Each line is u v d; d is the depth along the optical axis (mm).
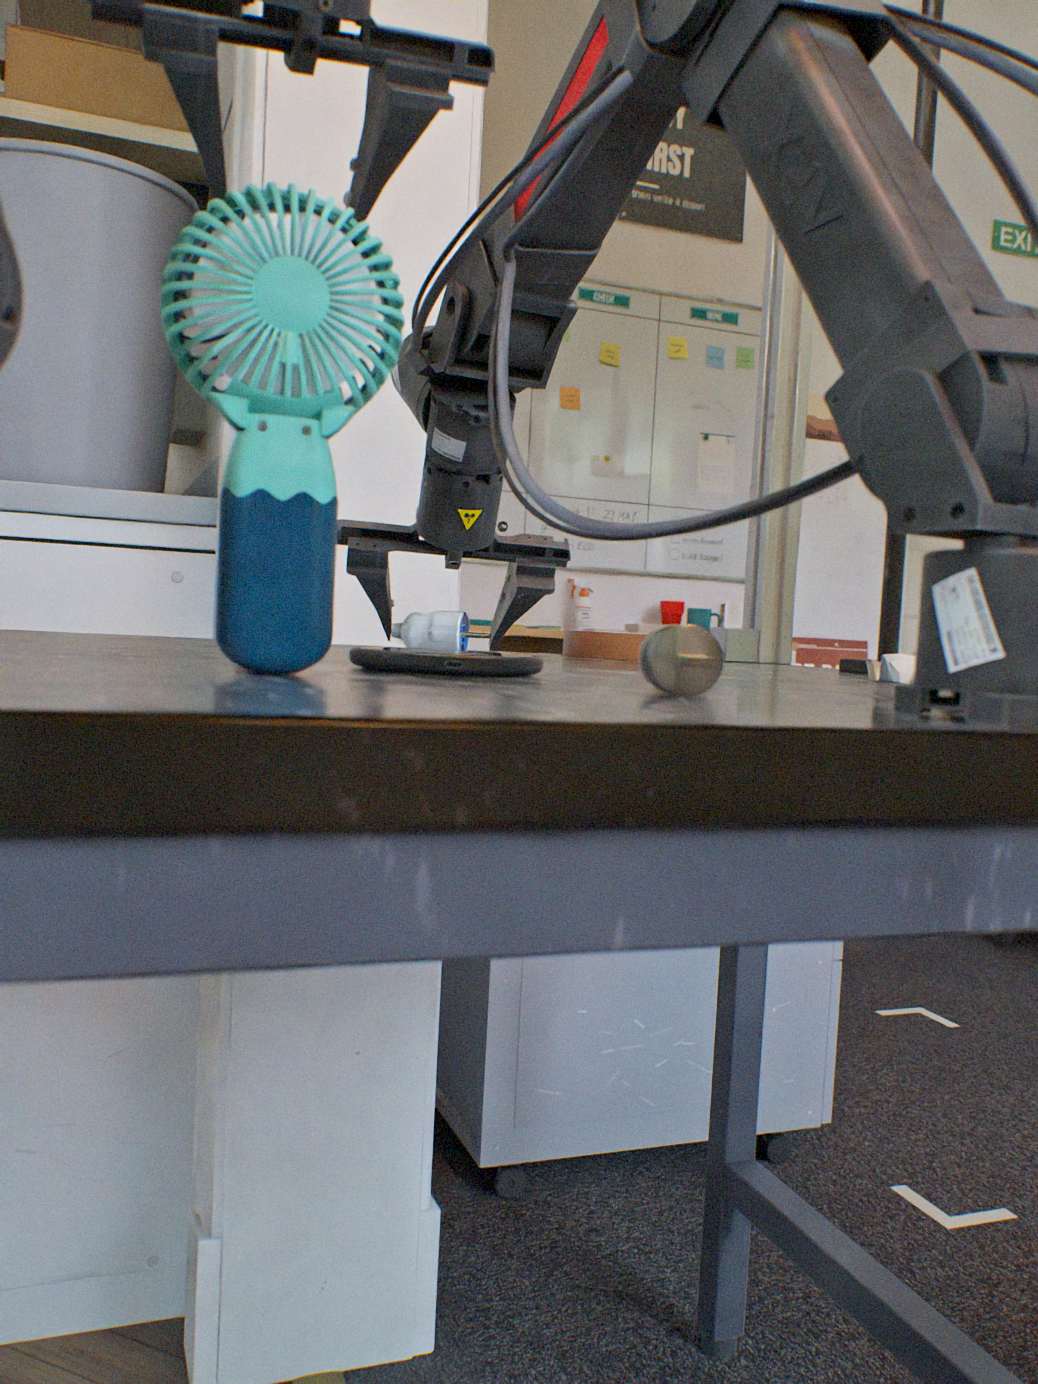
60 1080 1229
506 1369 1231
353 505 1152
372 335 476
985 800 362
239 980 1146
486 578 3968
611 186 659
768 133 491
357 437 1148
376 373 507
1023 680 385
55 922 281
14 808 267
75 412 1216
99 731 272
